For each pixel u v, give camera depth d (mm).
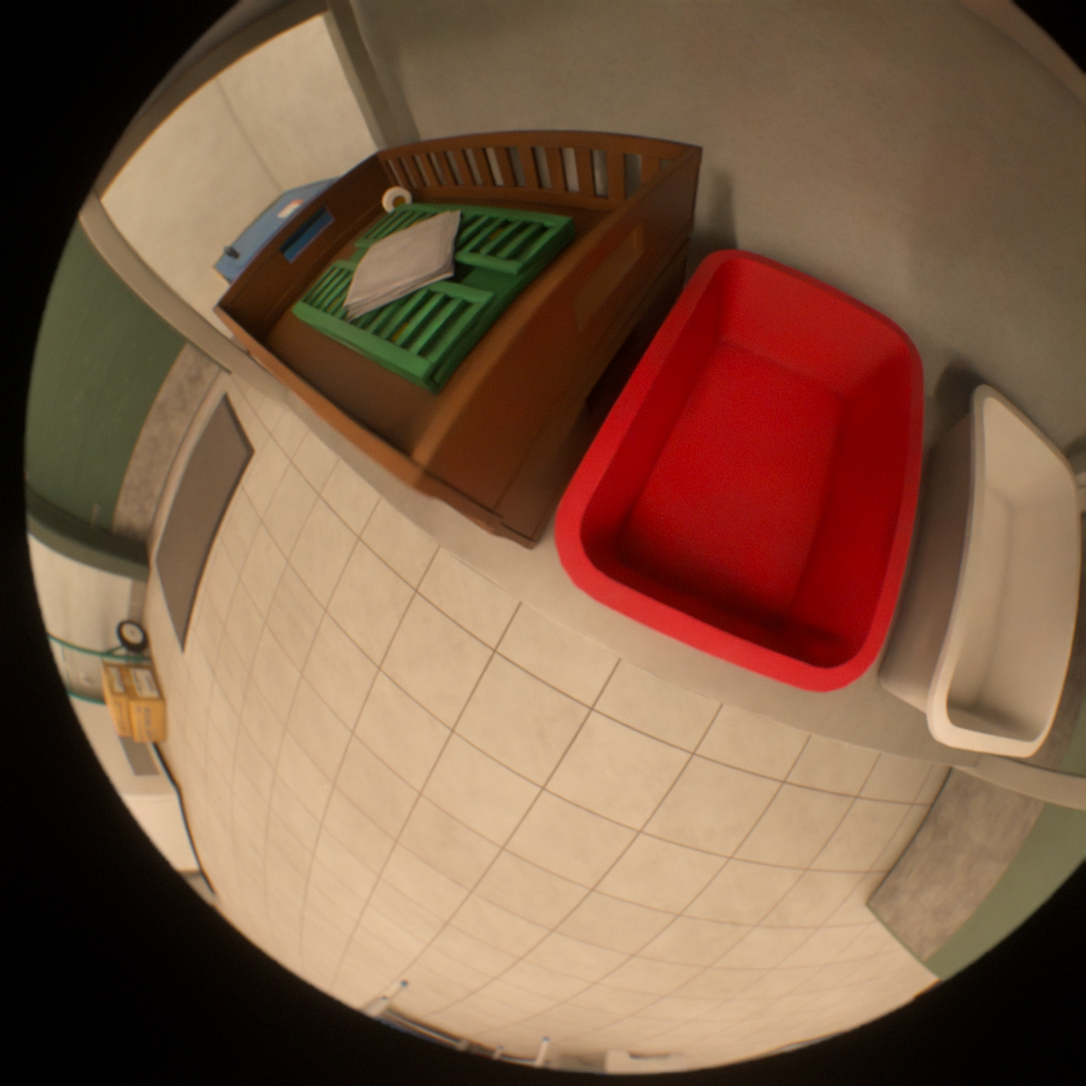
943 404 451
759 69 201
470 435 168
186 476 677
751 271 348
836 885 306
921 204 237
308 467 672
